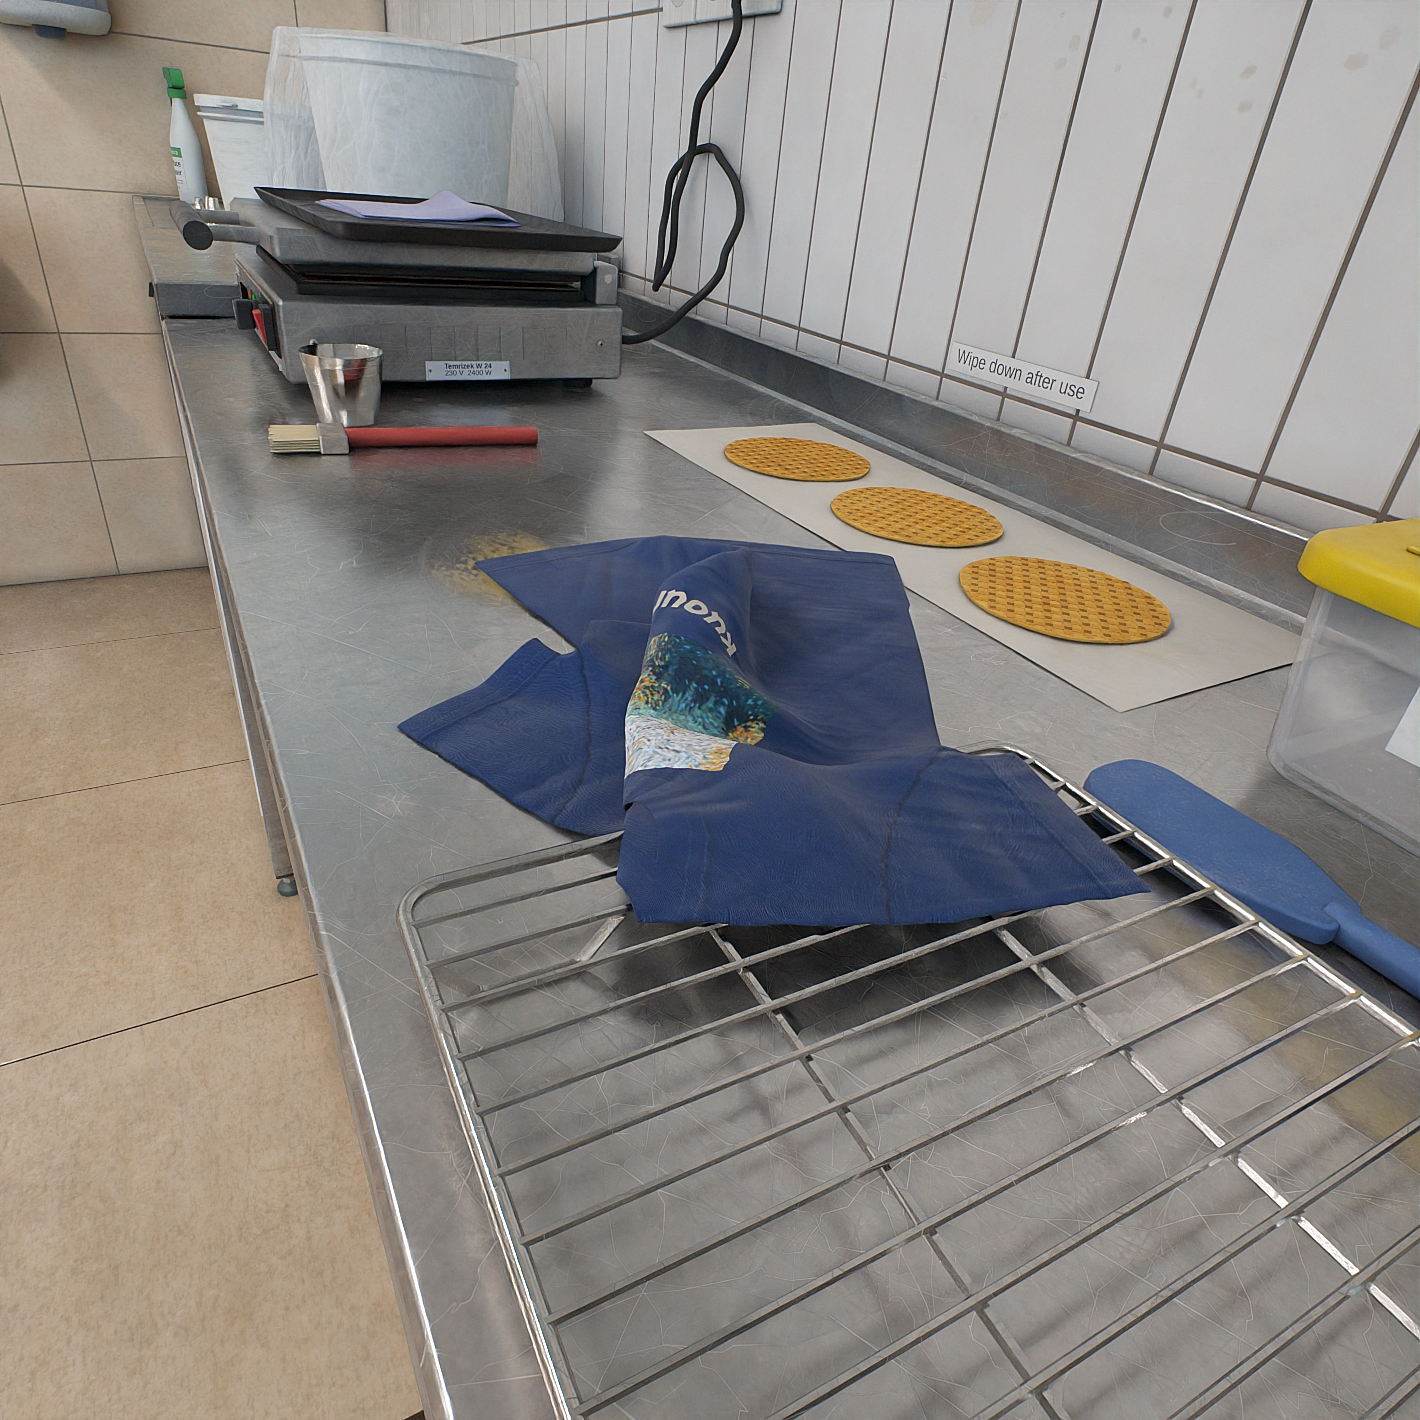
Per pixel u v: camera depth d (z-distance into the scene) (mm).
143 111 2045
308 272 802
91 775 1720
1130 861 343
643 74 1185
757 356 1027
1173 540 629
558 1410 160
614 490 672
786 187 970
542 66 1452
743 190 1039
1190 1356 196
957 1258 209
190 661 2111
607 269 905
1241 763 413
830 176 907
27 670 2015
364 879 299
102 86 1994
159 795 1687
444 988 263
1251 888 316
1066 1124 243
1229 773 404
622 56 1225
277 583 485
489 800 340
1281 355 572
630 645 431
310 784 339
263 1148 1125
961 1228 216
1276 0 540
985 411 787
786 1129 210
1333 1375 195
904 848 299
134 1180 1077
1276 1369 195
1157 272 632
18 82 1930
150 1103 1162
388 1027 250
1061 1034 269
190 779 1736
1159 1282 209
